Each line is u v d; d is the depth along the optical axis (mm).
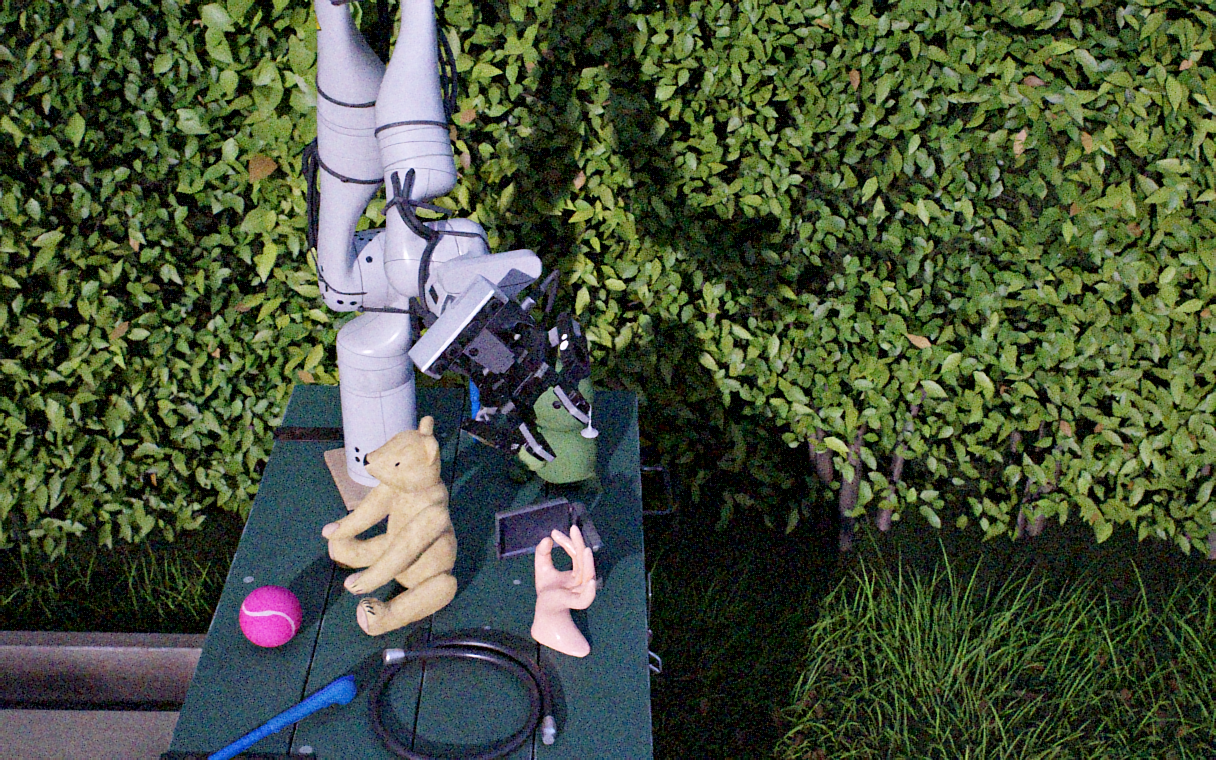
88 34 1993
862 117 2210
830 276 2392
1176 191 2101
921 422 2673
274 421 2431
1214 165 2090
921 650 2435
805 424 2415
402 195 1347
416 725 1494
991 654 2432
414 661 1554
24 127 2088
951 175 2157
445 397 2018
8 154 2247
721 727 2209
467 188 2198
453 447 1911
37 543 2609
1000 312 2228
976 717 2262
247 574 1671
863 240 2342
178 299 2359
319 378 2293
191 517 2549
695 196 2251
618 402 2021
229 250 2419
